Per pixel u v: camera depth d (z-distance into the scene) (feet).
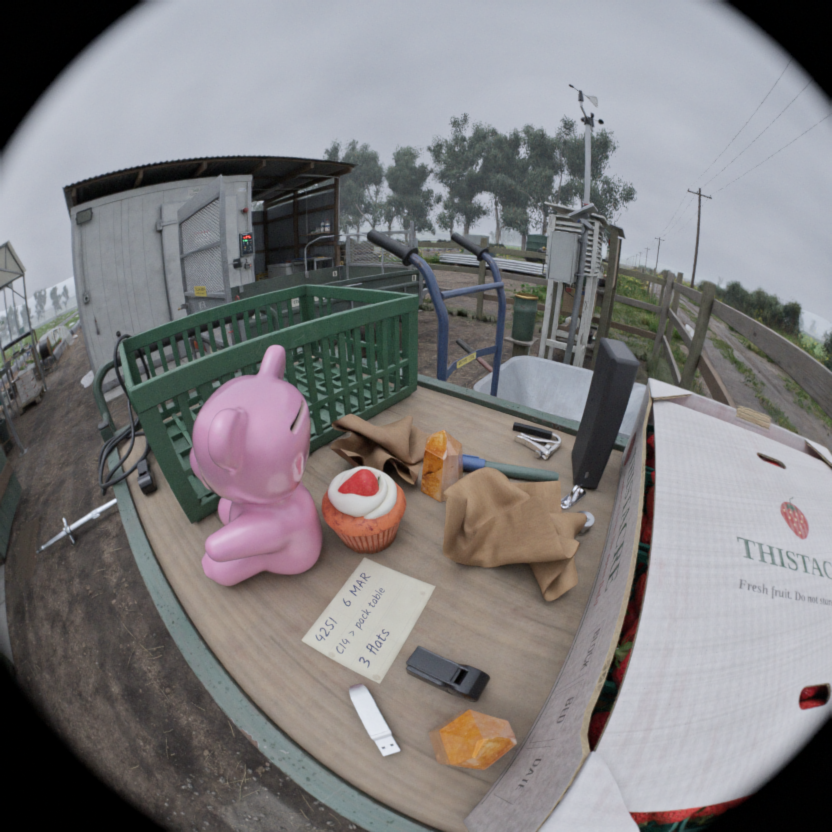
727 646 0.258
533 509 0.738
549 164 114.262
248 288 9.126
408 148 155.318
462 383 8.962
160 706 1.443
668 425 0.875
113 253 6.704
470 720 0.363
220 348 7.066
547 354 10.353
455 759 0.292
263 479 0.571
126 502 0.872
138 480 0.940
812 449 0.693
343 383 1.343
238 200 10.491
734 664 0.222
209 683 0.430
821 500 0.451
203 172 8.962
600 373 1.045
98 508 3.500
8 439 3.653
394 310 1.443
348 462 1.293
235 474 0.541
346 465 1.276
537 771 0.234
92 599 2.196
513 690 0.539
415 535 0.985
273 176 12.954
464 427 1.548
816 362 1.175
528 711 0.483
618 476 1.227
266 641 0.608
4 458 2.376
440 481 1.082
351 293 1.790
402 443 1.231
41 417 6.102
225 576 0.677
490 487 1.057
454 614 0.742
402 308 1.483
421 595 0.792
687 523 0.524
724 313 3.734
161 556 0.750
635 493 0.752
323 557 0.883
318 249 17.532
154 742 0.929
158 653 2.080
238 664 0.526
